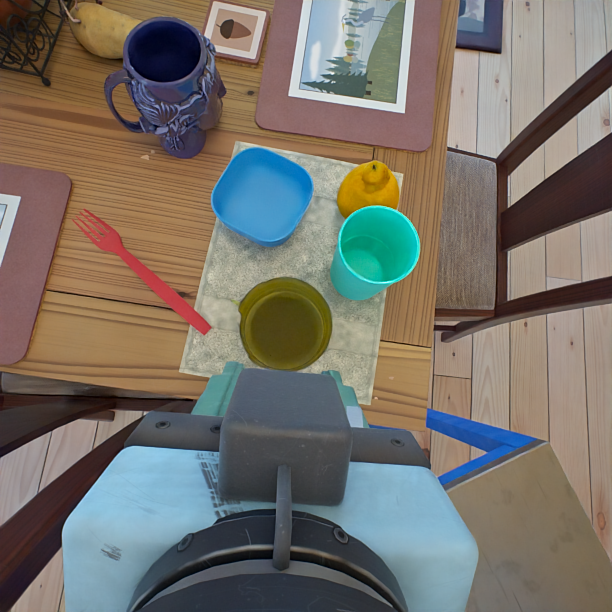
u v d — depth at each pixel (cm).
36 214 39.4
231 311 38.8
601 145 54.1
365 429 12.2
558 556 36.1
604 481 112.7
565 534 36.5
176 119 35.6
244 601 5.1
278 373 10.7
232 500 8.2
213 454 9.8
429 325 40.2
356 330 39.2
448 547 7.7
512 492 37.0
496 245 75.9
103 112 42.7
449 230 74.3
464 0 141.7
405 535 7.8
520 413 115.0
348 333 39.1
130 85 33.2
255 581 5.4
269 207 40.6
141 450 9.6
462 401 114.6
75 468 31.1
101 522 7.3
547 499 37.1
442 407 113.9
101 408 59.8
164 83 31.8
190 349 37.8
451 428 55.8
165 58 36.4
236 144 42.4
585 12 145.3
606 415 116.4
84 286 38.8
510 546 36.0
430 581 7.8
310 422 8.1
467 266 72.8
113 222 40.3
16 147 41.2
